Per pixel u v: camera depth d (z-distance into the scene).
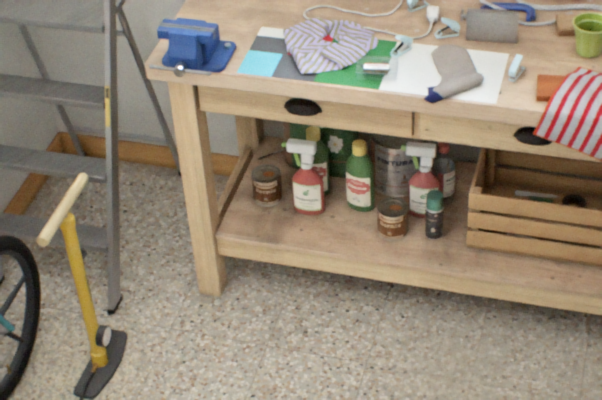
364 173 3.471
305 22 3.198
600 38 2.967
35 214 4.018
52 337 3.587
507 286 3.349
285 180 3.700
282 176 3.715
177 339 3.554
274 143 3.842
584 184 3.529
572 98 2.856
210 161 3.395
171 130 4.071
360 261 3.432
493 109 2.888
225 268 3.682
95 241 3.587
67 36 3.927
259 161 3.777
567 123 2.850
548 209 3.249
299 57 3.030
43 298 3.714
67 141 4.221
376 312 3.595
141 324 3.608
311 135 3.488
